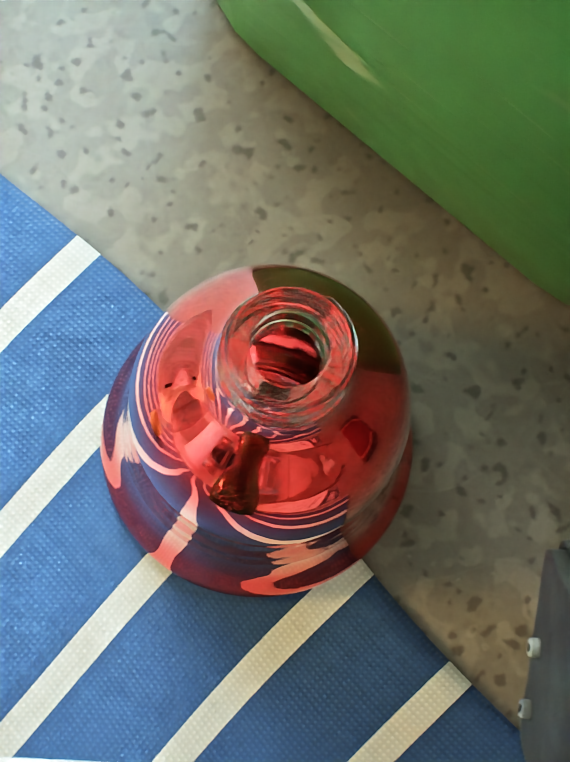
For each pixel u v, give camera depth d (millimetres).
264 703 289
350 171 314
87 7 318
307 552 271
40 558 293
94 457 297
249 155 313
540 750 177
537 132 237
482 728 290
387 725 289
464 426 304
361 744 288
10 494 295
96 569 293
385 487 275
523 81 224
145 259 307
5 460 296
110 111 314
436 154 283
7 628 290
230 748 287
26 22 317
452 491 301
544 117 230
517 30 211
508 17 209
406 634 293
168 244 308
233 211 311
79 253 305
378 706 290
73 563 293
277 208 311
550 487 302
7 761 116
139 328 303
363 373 234
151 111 314
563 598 171
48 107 313
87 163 311
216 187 312
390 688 291
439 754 289
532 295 311
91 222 309
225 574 283
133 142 313
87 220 309
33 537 294
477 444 303
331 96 301
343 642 292
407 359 306
